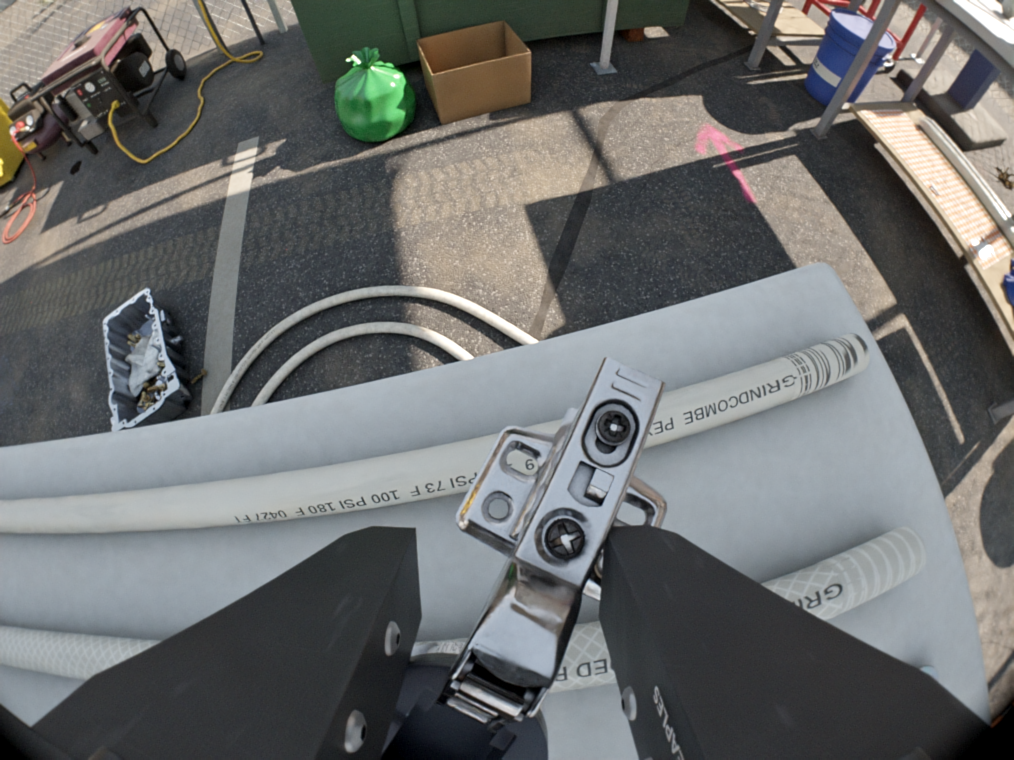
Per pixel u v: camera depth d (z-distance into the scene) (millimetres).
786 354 197
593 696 129
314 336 1104
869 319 1009
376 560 70
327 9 1317
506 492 101
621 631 62
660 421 167
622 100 1526
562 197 1292
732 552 154
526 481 103
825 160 1334
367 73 1292
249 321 1140
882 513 149
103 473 182
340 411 199
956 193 1021
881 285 1060
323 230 1289
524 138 1439
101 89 1422
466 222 1265
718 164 1335
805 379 170
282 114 1637
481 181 1346
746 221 1209
